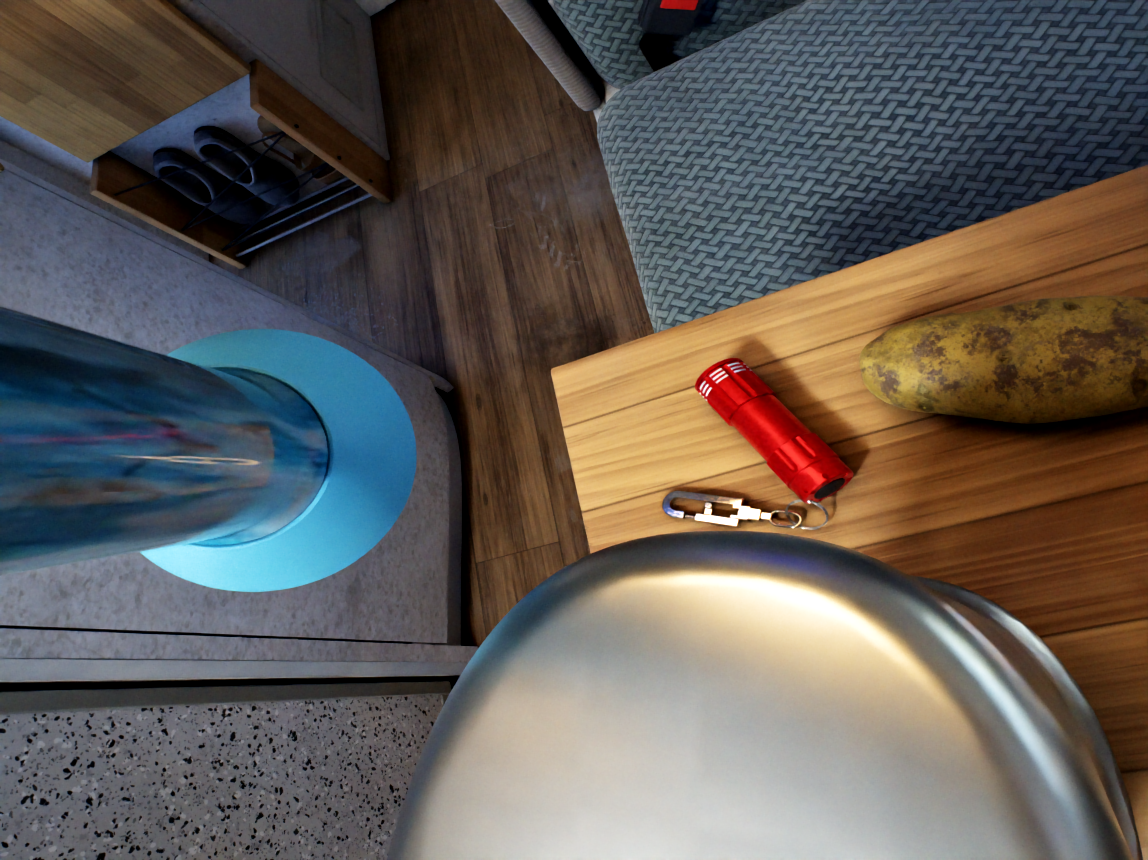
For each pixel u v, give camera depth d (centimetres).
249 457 10.9
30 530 7.0
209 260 193.9
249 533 13.3
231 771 85.3
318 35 171.6
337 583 104.2
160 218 168.4
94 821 71.8
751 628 7.6
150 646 79.8
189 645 83.6
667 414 33.0
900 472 28.3
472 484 139.2
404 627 113.6
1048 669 16.0
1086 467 26.0
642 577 8.3
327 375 14.4
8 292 75.8
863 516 28.4
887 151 64.8
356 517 14.4
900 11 68.1
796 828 6.9
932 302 29.9
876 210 63.4
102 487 7.7
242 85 153.7
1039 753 6.5
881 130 65.6
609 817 7.6
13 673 69.8
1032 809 6.3
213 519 10.8
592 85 89.2
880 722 6.9
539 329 144.6
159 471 8.6
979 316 25.9
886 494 28.3
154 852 75.3
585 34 80.2
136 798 75.7
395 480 14.9
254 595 92.3
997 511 26.6
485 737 8.4
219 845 81.0
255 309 106.2
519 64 171.3
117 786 74.7
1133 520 24.9
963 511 27.0
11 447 6.2
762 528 29.7
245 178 173.9
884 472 28.6
